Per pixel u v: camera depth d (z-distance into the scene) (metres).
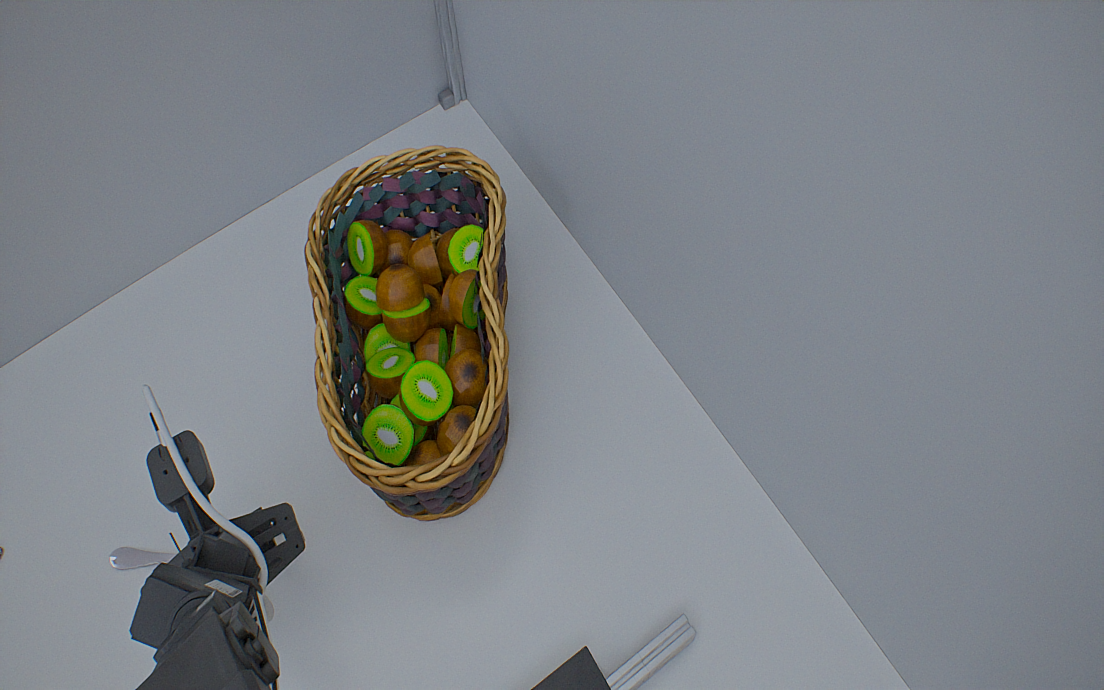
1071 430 0.371
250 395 0.850
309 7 0.881
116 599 0.733
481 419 0.650
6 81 0.719
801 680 0.644
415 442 0.755
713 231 0.629
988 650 0.507
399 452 0.729
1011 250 0.365
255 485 0.790
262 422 0.830
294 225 0.986
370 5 0.928
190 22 0.806
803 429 0.626
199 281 0.950
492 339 0.692
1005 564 0.459
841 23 0.408
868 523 0.591
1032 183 0.338
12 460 0.830
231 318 0.913
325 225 0.805
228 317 0.914
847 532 0.626
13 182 0.784
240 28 0.846
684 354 0.781
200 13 0.806
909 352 0.468
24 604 0.735
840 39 0.414
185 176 0.916
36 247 0.846
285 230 0.983
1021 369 0.388
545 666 0.671
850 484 0.593
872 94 0.409
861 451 0.561
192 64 0.836
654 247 0.743
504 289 0.856
